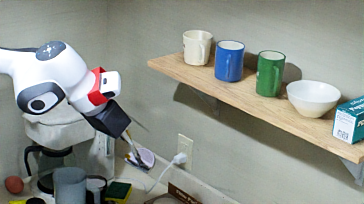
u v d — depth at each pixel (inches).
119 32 92.85
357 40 65.82
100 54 95.49
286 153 76.21
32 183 86.48
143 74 91.29
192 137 87.21
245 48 76.75
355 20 65.41
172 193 87.10
